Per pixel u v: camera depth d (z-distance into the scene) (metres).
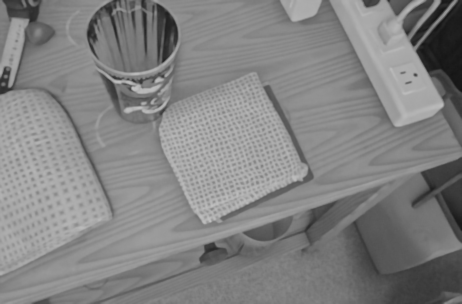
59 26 0.574
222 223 0.509
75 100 0.543
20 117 0.482
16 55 0.547
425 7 1.233
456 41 1.101
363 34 0.572
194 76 0.567
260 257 0.984
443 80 0.865
